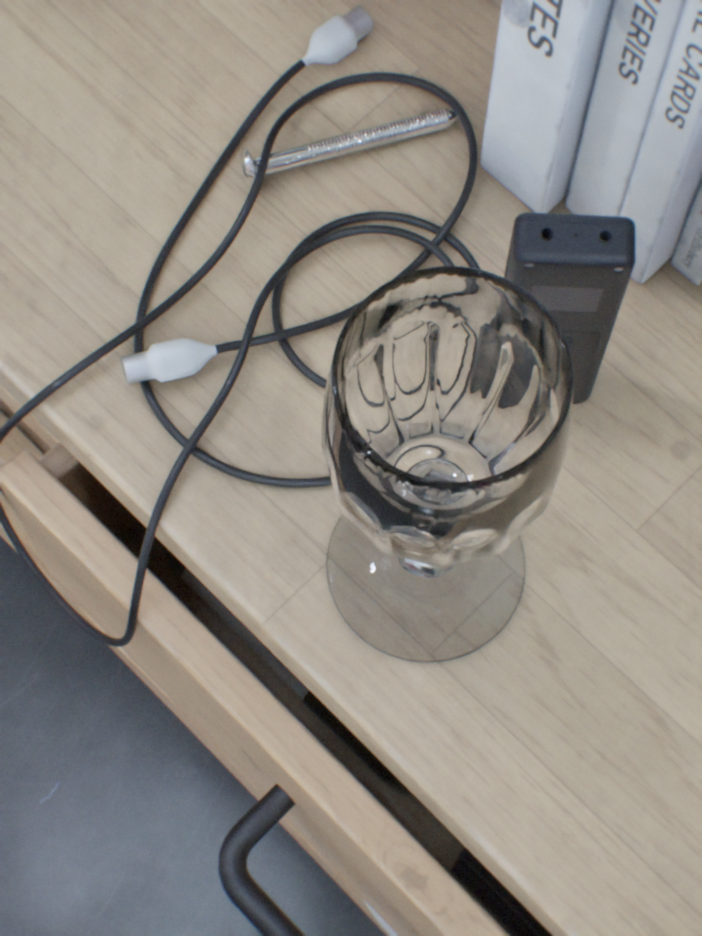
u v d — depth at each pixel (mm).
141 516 594
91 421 592
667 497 584
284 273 607
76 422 592
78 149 634
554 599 569
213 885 1412
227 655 593
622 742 551
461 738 551
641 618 567
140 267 615
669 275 617
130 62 648
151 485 583
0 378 614
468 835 543
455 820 543
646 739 552
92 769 1447
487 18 658
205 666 591
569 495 584
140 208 625
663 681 559
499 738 551
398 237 622
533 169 602
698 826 542
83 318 607
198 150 634
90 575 612
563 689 558
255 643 699
